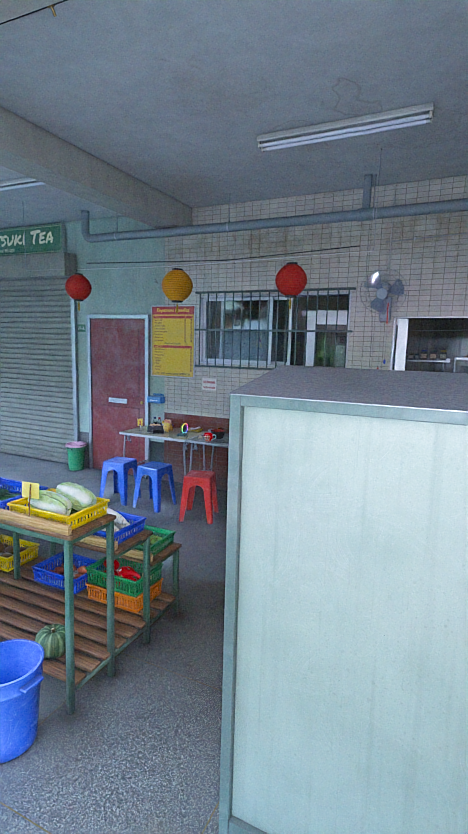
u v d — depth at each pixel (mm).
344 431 1154
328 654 1244
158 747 2153
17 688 2023
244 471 1287
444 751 1144
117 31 2491
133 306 6146
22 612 2926
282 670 1310
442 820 1167
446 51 2594
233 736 1407
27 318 6956
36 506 2313
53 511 2273
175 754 2119
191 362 5863
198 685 2537
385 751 1209
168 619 3123
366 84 2917
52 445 7050
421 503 1097
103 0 2276
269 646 1319
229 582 1327
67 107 3303
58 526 2208
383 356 4869
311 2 2249
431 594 1112
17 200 5547
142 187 4755
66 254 6294
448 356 8228
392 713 1188
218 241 5515
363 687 1213
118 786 1967
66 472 6503
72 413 6817
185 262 5737
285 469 1234
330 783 1287
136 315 6082
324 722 1273
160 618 3133
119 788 1959
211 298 5698
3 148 3364
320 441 1183
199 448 5969
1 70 2890
